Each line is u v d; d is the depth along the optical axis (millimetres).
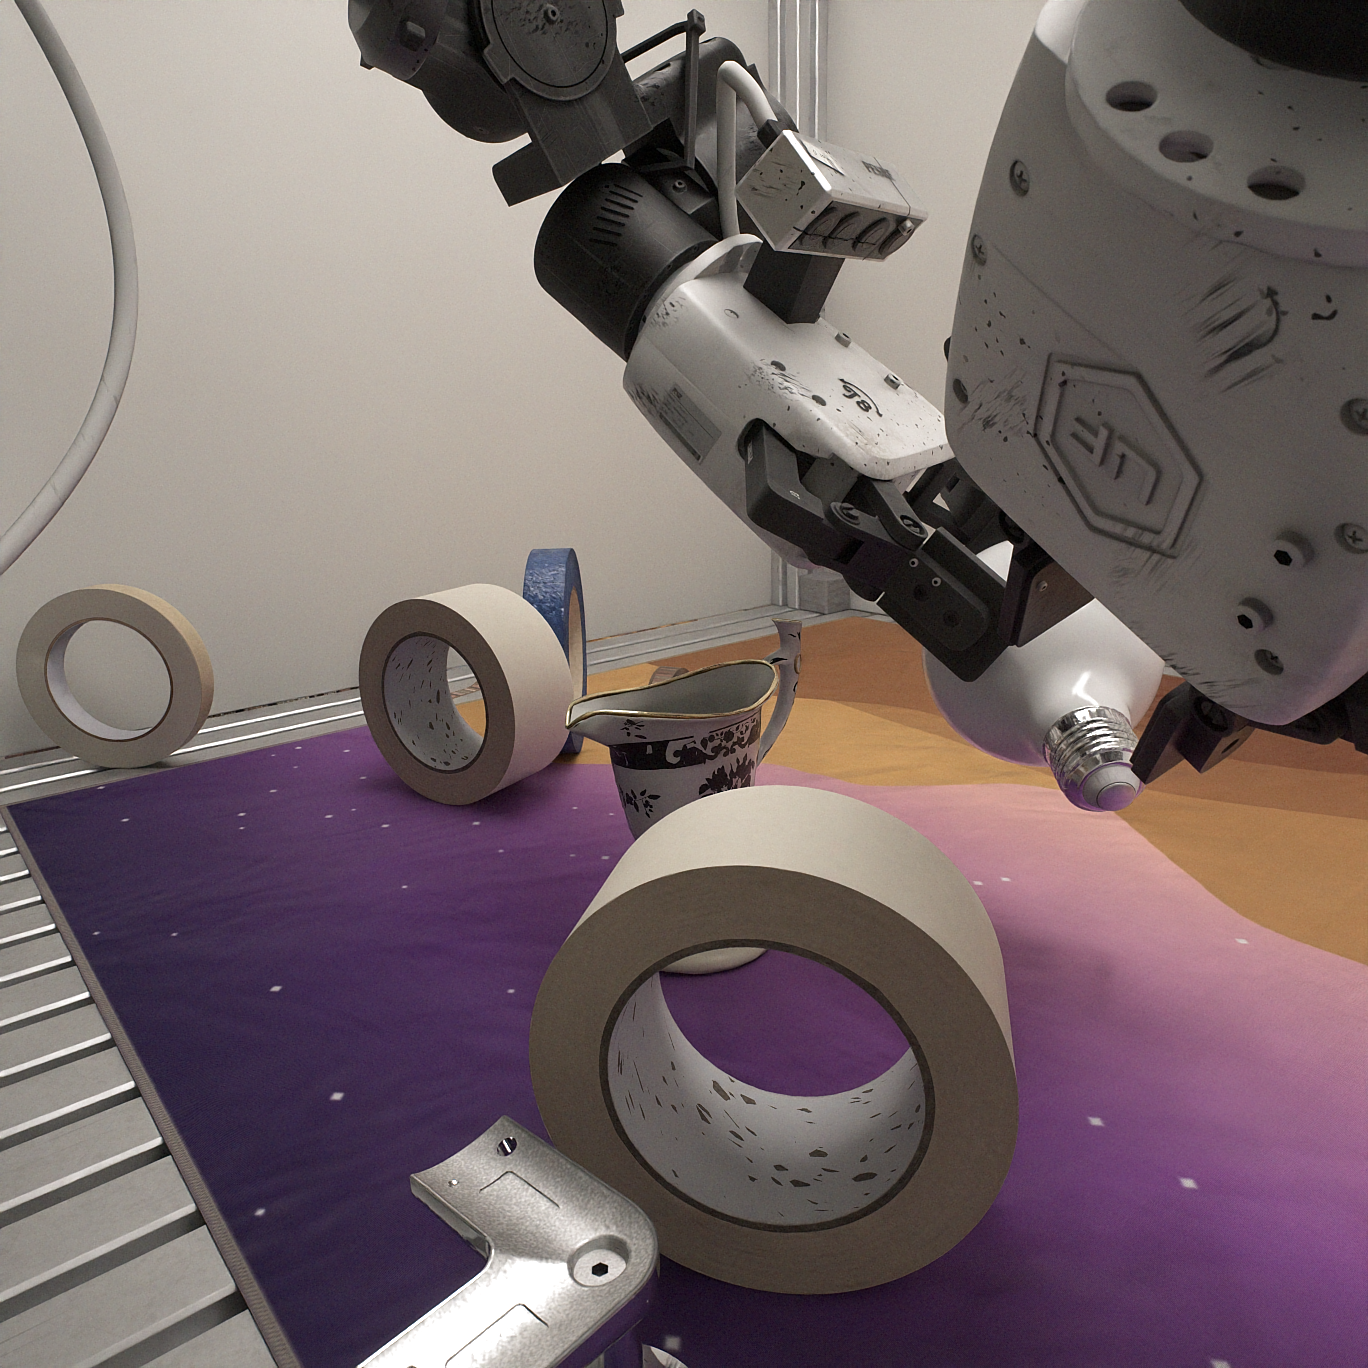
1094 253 162
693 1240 264
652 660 895
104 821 577
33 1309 266
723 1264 264
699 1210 262
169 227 695
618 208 375
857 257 372
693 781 391
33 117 637
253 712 778
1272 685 183
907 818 552
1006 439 213
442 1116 332
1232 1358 243
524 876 497
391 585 842
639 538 992
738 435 342
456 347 839
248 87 708
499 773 560
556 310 889
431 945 436
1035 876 483
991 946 261
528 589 605
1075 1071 345
